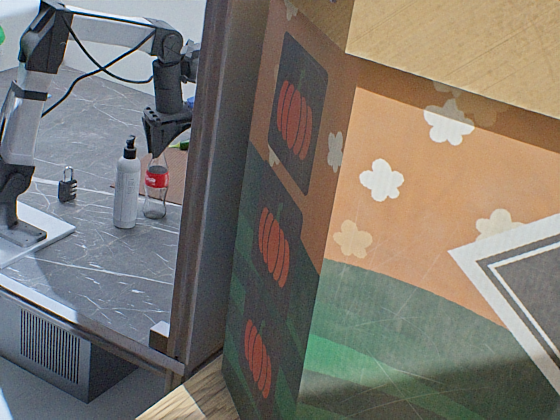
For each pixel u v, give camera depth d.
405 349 0.943
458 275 0.889
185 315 1.580
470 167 0.849
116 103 2.676
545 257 0.841
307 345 1.000
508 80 0.786
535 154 0.817
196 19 2.616
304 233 1.006
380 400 0.978
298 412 1.037
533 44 0.766
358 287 0.946
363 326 0.958
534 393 0.888
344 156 0.907
